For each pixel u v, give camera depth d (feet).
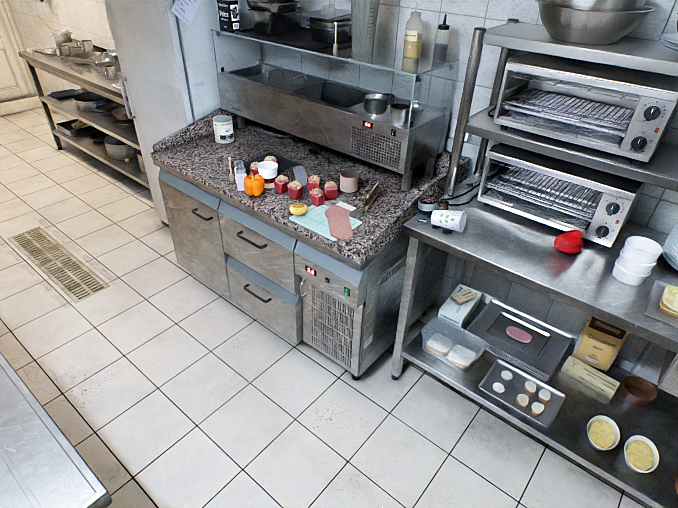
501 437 6.374
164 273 9.153
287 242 6.134
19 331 7.760
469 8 5.812
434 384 7.089
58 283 8.817
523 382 6.266
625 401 6.061
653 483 5.158
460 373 6.371
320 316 6.590
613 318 4.283
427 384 7.086
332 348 6.765
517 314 7.219
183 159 7.269
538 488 5.800
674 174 4.421
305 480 5.802
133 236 10.200
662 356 6.191
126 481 5.730
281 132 8.341
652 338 4.128
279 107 7.117
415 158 6.206
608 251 5.116
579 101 5.179
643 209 5.542
